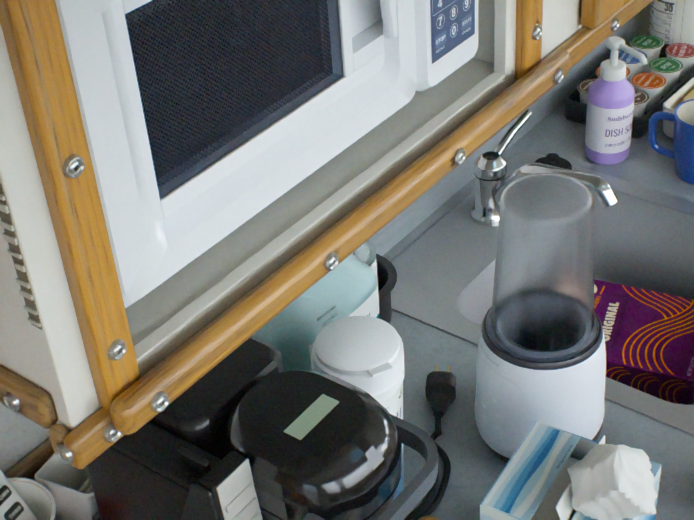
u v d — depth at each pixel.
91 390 0.709
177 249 0.753
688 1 1.835
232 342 0.758
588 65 1.848
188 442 0.940
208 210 0.770
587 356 1.127
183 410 0.950
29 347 0.695
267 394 0.951
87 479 1.153
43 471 1.106
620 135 1.633
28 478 1.118
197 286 0.795
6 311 0.689
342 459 0.892
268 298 0.777
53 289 0.657
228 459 0.900
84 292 0.662
